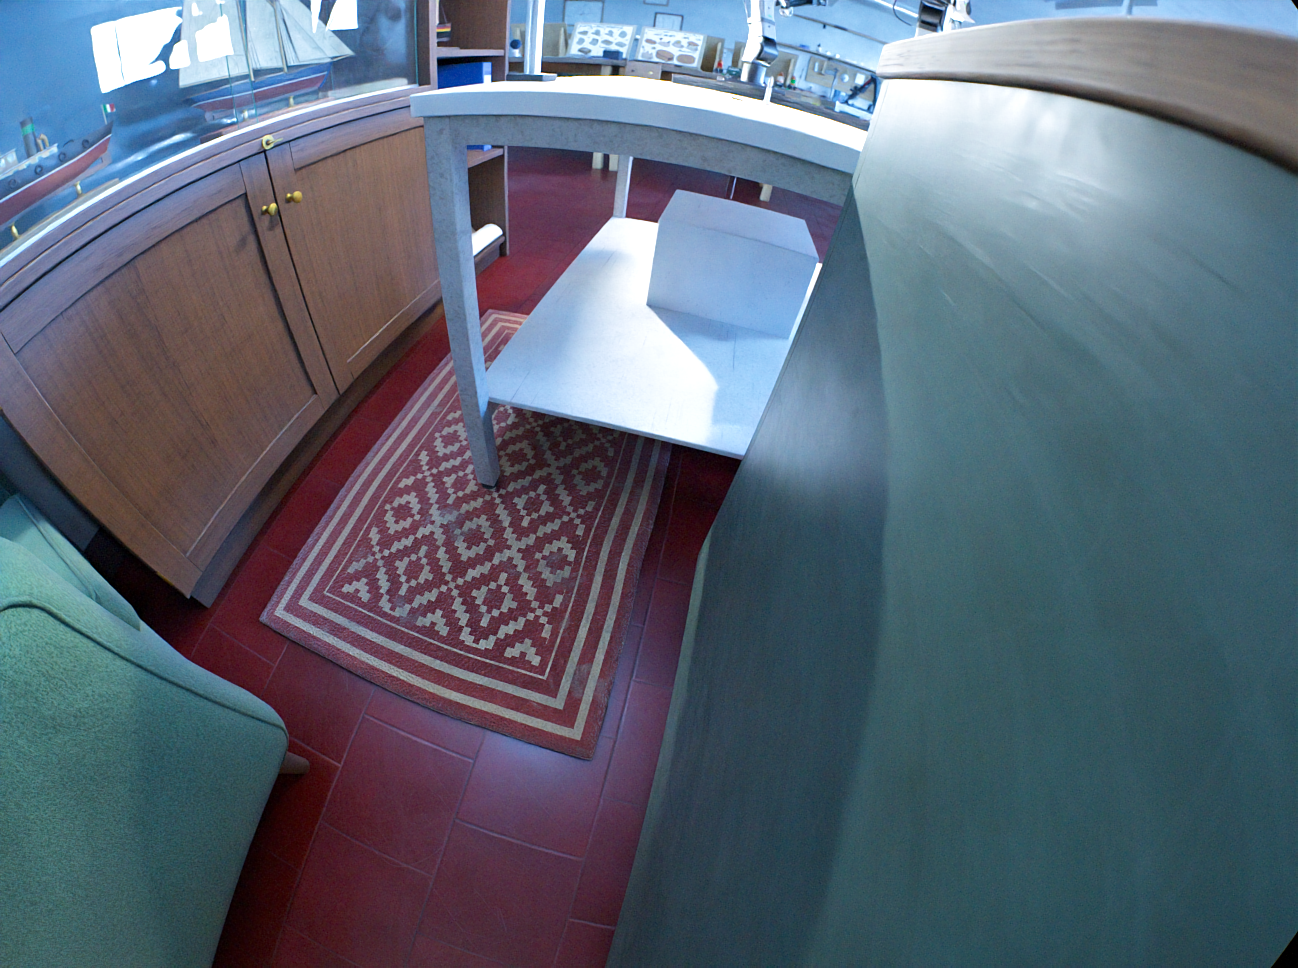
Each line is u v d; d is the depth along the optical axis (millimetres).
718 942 156
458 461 944
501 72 1091
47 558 250
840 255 306
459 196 469
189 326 477
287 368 725
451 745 588
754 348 948
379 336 988
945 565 124
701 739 360
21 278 181
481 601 748
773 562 321
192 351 496
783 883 137
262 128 451
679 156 386
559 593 776
